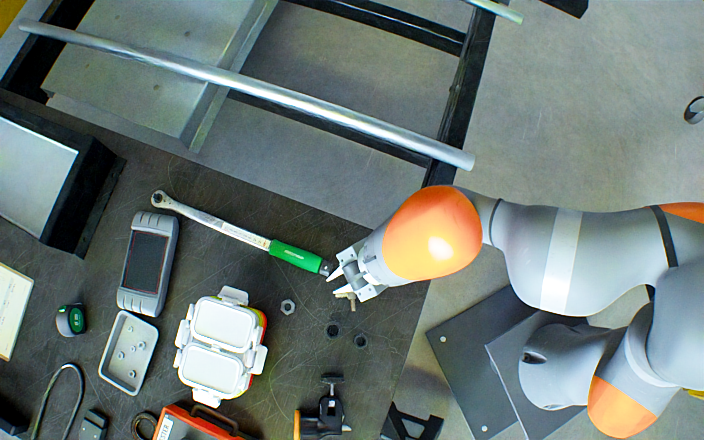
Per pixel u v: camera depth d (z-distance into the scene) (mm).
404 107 1702
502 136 1679
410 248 575
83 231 953
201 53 1158
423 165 1224
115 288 924
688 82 1806
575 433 1369
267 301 926
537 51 1803
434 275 586
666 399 557
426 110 1701
